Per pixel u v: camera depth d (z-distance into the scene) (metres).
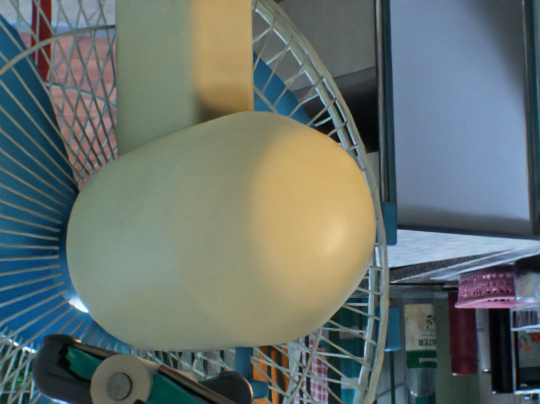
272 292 0.777
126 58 0.902
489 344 4.388
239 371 0.829
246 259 0.770
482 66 2.966
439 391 4.976
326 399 5.513
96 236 0.843
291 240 0.775
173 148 0.813
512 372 3.980
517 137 3.004
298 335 0.817
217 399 0.263
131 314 0.841
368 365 1.024
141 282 0.816
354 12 2.867
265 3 1.007
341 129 1.087
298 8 2.993
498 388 4.049
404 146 2.819
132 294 0.827
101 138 6.509
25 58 0.923
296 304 0.784
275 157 0.779
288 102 1.057
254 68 0.983
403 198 2.803
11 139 0.876
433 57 2.888
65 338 0.274
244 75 0.867
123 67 0.904
